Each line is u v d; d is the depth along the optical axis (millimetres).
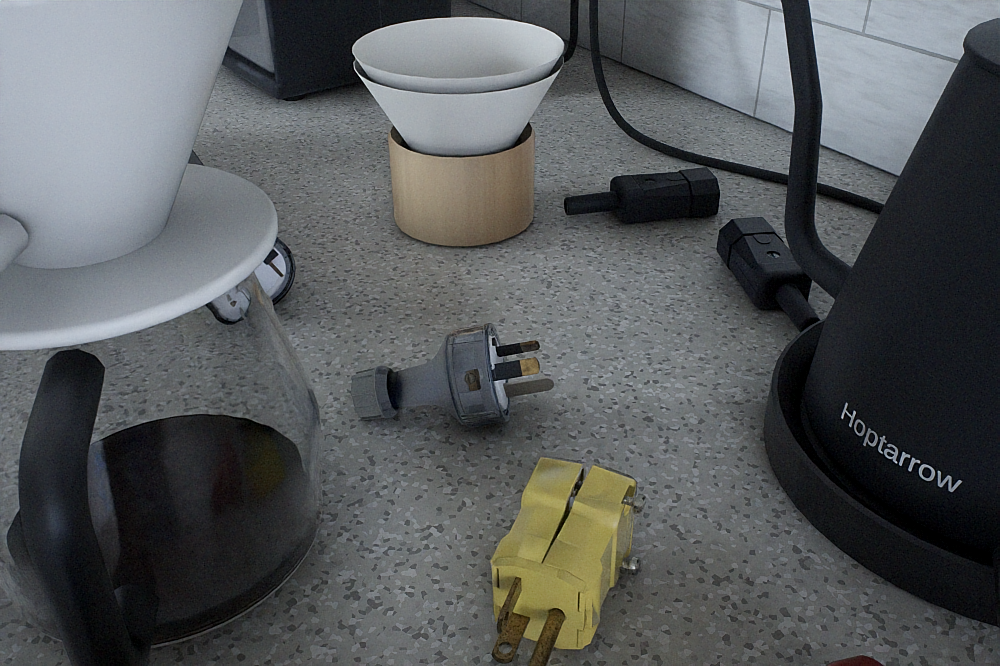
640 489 335
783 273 427
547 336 420
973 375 269
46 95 187
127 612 242
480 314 436
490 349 348
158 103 208
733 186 556
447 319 432
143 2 183
